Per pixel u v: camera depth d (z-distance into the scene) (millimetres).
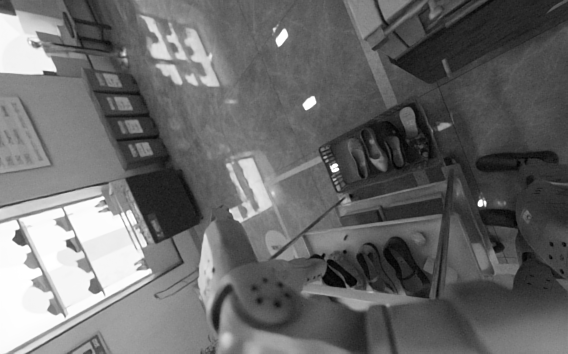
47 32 3178
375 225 626
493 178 802
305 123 1298
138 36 2495
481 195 842
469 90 769
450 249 532
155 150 2966
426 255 576
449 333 78
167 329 2810
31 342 2444
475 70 743
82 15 3111
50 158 2480
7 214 2446
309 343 97
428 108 867
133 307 2634
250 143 1724
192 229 3373
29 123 2418
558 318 64
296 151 1420
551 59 631
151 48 2368
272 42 1270
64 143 2600
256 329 102
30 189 2309
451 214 493
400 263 624
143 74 2762
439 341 78
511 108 715
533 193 436
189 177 2838
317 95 1183
